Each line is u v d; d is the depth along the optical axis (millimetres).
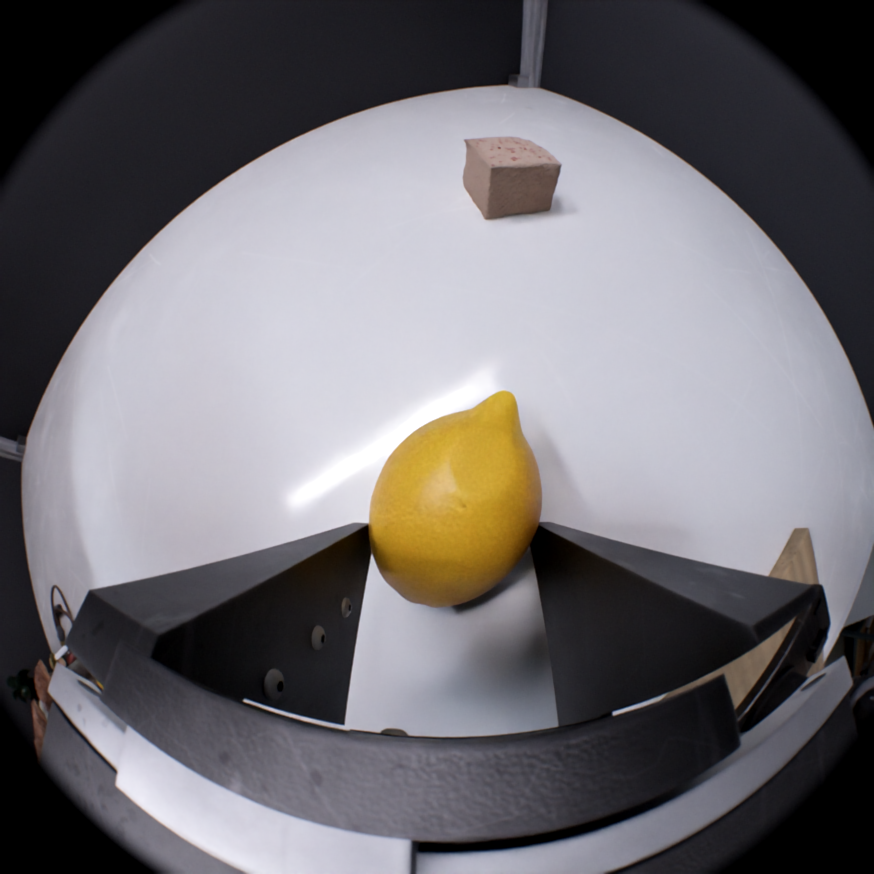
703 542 126
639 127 227
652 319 157
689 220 180
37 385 199
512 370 154
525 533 86
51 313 164
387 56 184
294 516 146
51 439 191
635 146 219
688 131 167
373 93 244
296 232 195
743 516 125
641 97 174
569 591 70
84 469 169
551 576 86
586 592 60
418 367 158
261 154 257
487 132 222
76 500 163
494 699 118
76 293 190
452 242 178
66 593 140
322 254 184
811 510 115
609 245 172
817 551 106
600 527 134
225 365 170
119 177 125
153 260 227
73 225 114
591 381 150
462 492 79
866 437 111
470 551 79
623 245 172
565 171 197
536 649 124
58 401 204
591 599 57
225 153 218
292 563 52
